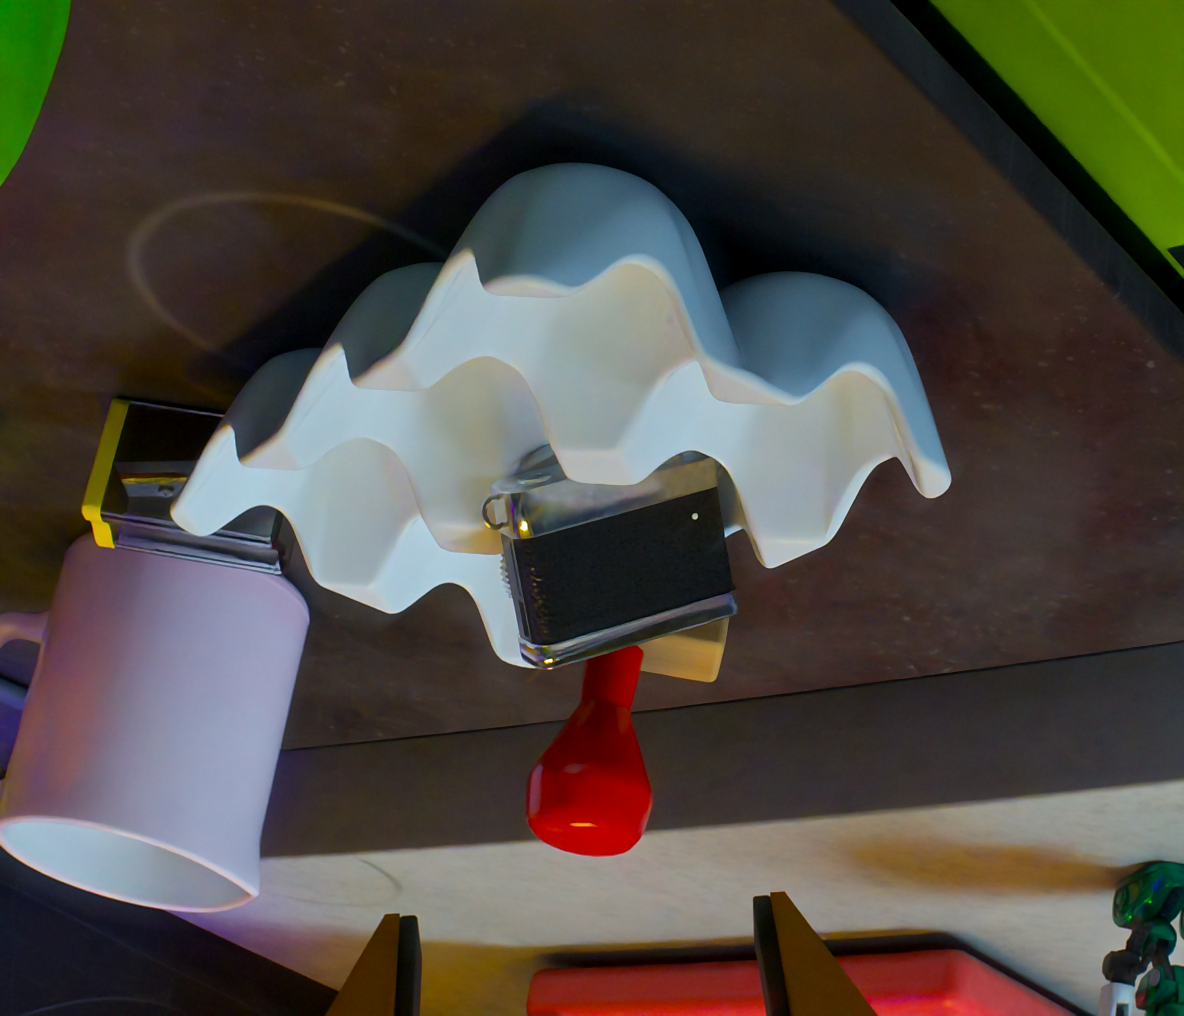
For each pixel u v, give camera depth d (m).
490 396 0.509
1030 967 0.774
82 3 0.430
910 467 0.472
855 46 0.411
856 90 0.421
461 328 0.460
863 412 0.489
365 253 0.491
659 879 0.745
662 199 0.447
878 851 0.694
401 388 0.460
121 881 0.637
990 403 0.507
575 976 0.824
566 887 0.767
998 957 0.769
